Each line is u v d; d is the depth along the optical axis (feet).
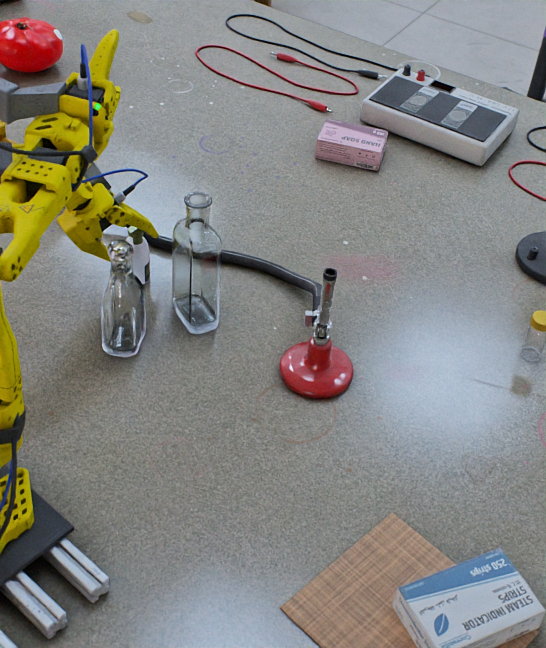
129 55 5.171
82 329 3.636
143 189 4.306
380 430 3.378
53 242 3.994
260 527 3.050
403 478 3.232
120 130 4.638
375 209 4.321
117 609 2.809
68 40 5.243
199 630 2.779
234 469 3.209
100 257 3.697
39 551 2.829
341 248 4.101
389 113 4.705
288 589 2.896
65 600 2.818
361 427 3.382
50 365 3.491
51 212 2.759
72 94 3.015
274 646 2.760
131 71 5.050
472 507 3.165
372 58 5.339
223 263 3.974
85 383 3.439
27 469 3.149
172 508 3.078
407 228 4.236
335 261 4.035
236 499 3.121
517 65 11.301
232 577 2.912
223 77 5.073
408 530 3.071
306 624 2.808
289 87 5.046
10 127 4.589
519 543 3.075
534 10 12.414
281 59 5.246
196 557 2.954
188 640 2.754
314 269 3.988
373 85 5.124
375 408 3.451
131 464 3.193
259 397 3.450
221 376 3.511
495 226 4.292
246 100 4.921
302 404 3.440
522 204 4.429
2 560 2.798
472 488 3.222
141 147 4.546
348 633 2.796
